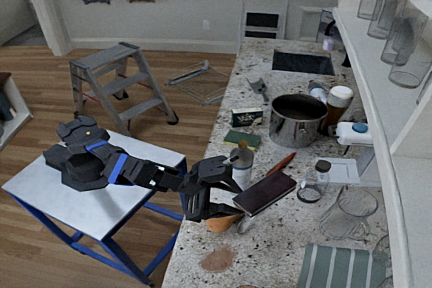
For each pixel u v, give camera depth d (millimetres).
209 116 2699
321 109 1155
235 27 3297
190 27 3366
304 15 3042
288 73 1606
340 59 1744
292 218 961
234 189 669
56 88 3060
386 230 917
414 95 674
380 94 672
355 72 777
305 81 1550
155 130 2564
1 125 2407
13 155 2339
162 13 3250
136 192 1087
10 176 2173
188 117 2689
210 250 878
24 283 1558
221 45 3502
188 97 2909
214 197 1023
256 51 1792
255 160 1146
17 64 3509
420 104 441
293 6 2987
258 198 643
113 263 1504
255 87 1496
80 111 2558
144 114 2721
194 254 868
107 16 3344
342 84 1537
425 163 514
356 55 807
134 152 1234
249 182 983
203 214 563
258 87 1493
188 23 3325
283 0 2946
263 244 893
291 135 1126
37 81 3179
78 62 1997
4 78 2211
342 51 1812
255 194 650
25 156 2332
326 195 1026
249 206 634
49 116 2711
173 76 3191
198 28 3365
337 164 1121
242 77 1569
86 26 3484
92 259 1710
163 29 3426
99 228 973
